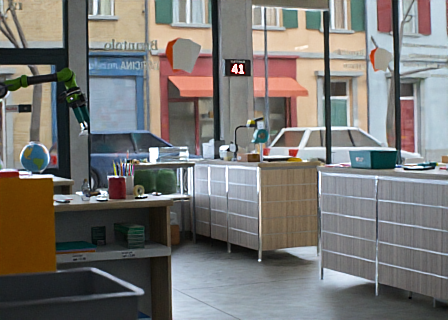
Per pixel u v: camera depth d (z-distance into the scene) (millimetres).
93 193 4130
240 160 8552
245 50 10216
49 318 1316
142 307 4116
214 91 10200
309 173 8406
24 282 1571
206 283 7059
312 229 8439
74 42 9397
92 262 4012
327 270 7584
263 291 6650
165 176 10320
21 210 1849
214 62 10183
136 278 4100
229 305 6130
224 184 8953
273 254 8669
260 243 8217
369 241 6421
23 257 1853
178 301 6310
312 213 8433
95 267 4018
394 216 6104
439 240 5618
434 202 5659
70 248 3681
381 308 5879
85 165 9494
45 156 5738
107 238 4037
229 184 8833
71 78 3815
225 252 8886
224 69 10073
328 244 6996
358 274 6578
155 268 4055
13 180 1841
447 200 5527
